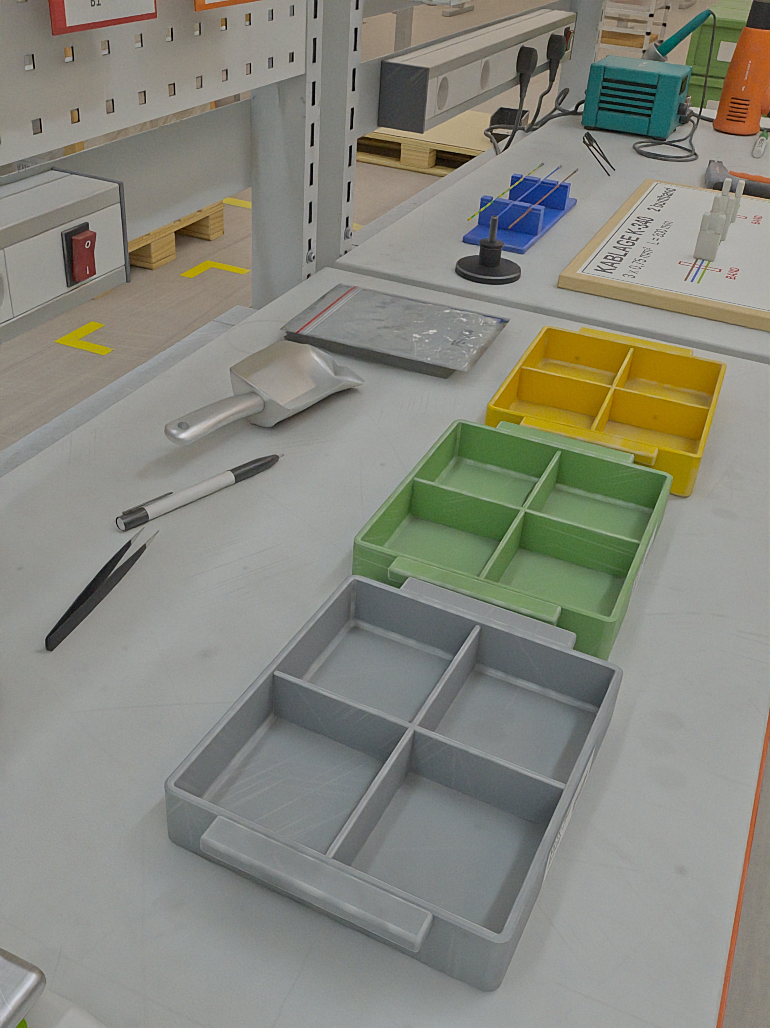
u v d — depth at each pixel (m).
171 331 3.101
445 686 0.511
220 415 0.724
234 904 0.431
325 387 0.837
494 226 1.073
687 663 0.581
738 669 0.580
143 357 2.935
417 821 0.469
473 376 0.883
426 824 0.468
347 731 0.500
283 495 0.702
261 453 0.748
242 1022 0.388
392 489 0.718
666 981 0.414
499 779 0.469
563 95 1.939
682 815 0.487
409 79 1.219
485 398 0.849
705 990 0.412
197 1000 0.394
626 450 0.717
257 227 1.044
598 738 0.492
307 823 0.464
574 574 0.640
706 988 0.413
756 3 1.682
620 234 1.202
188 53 0.772
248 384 0.767
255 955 0.412
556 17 1.676
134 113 0.732
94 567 0.620
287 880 0.402
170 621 0.582
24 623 0.572
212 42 0.796
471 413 0.824
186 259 3.634
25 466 0.712
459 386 0.864
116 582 0.606
